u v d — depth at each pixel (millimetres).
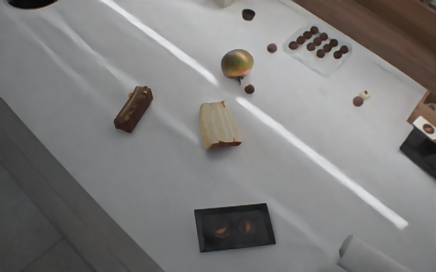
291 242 900
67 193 1169
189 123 1058
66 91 1080
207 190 954
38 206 1864
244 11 1323
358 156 1051
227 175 982
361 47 1268
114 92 1093
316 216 942
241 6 1354
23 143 1251
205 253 868
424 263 894
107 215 908
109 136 1012
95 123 1030
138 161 980
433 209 979
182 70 1161
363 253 849
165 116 1064
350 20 883
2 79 1083
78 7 1279
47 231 1801
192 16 1300
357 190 992
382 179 1017
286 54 1241
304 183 990
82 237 1422
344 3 916
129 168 967
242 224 910
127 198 923
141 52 1187
